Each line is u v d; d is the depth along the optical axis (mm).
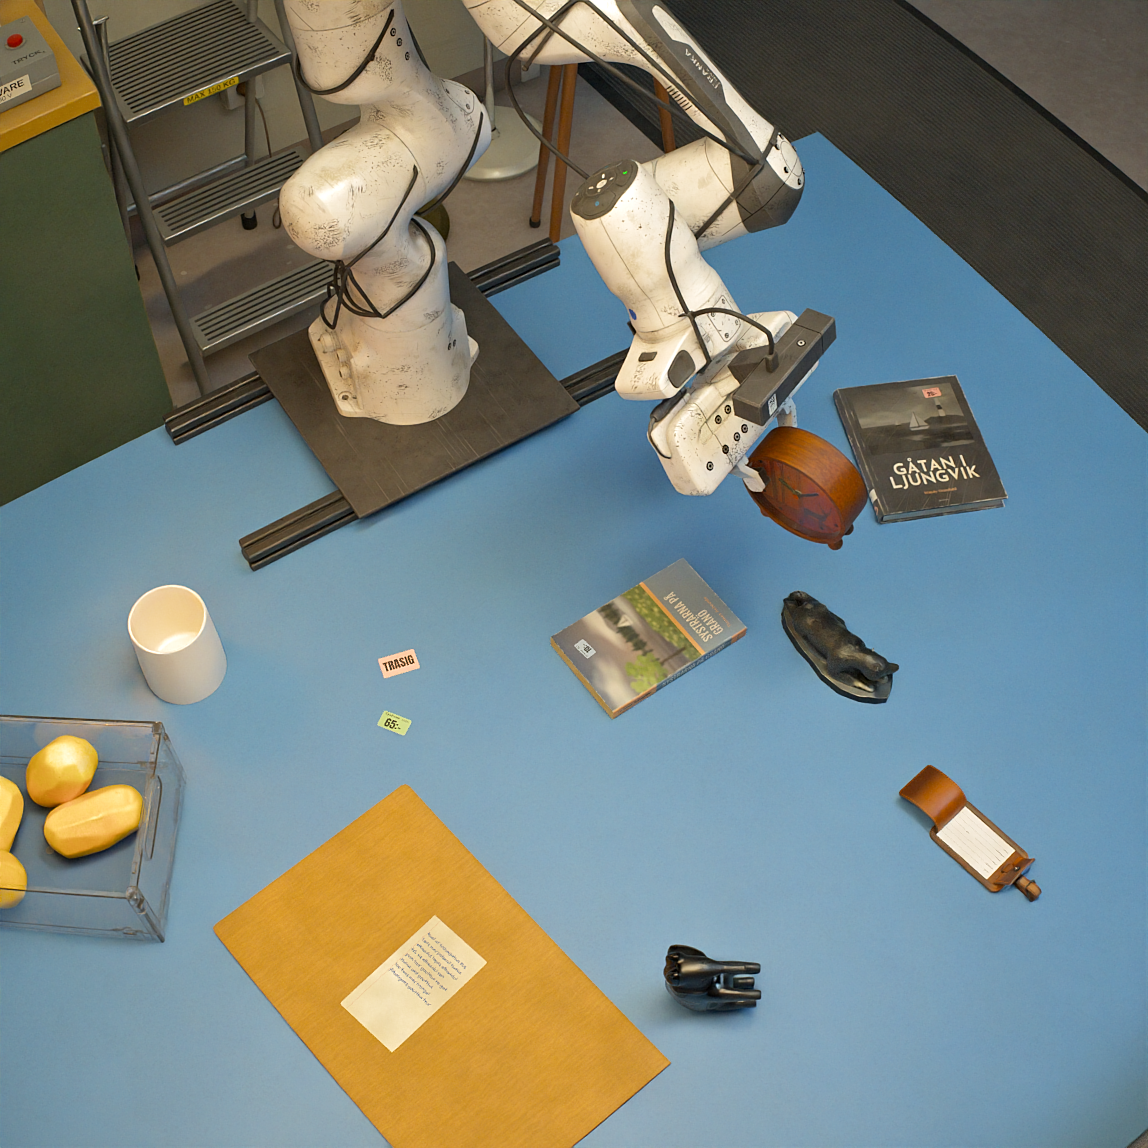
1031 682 1606
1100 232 3132
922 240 1992
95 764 1456
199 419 1767
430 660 1616
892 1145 1323
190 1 2693
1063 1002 1400
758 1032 1388
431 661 1615
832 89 3382
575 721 1577
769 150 1274
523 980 1413
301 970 1413
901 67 3442
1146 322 2981
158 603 1563
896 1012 1398
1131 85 3457
